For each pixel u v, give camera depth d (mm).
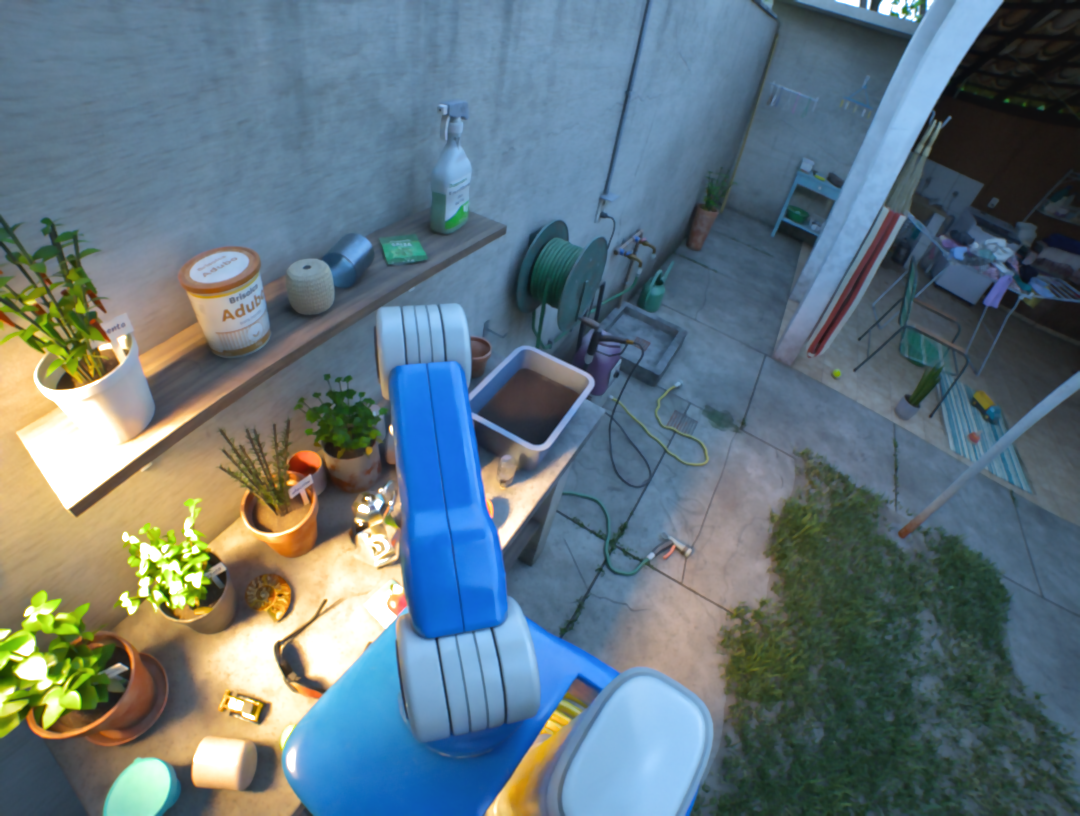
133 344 492
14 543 548
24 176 407
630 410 2636
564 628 1751
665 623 1808
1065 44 3336
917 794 1368
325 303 735
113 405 478
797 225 4694
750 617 1860
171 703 695
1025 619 1947
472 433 444
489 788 417
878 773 1396
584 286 1646
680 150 2782
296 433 1045
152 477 737
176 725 673
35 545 576
